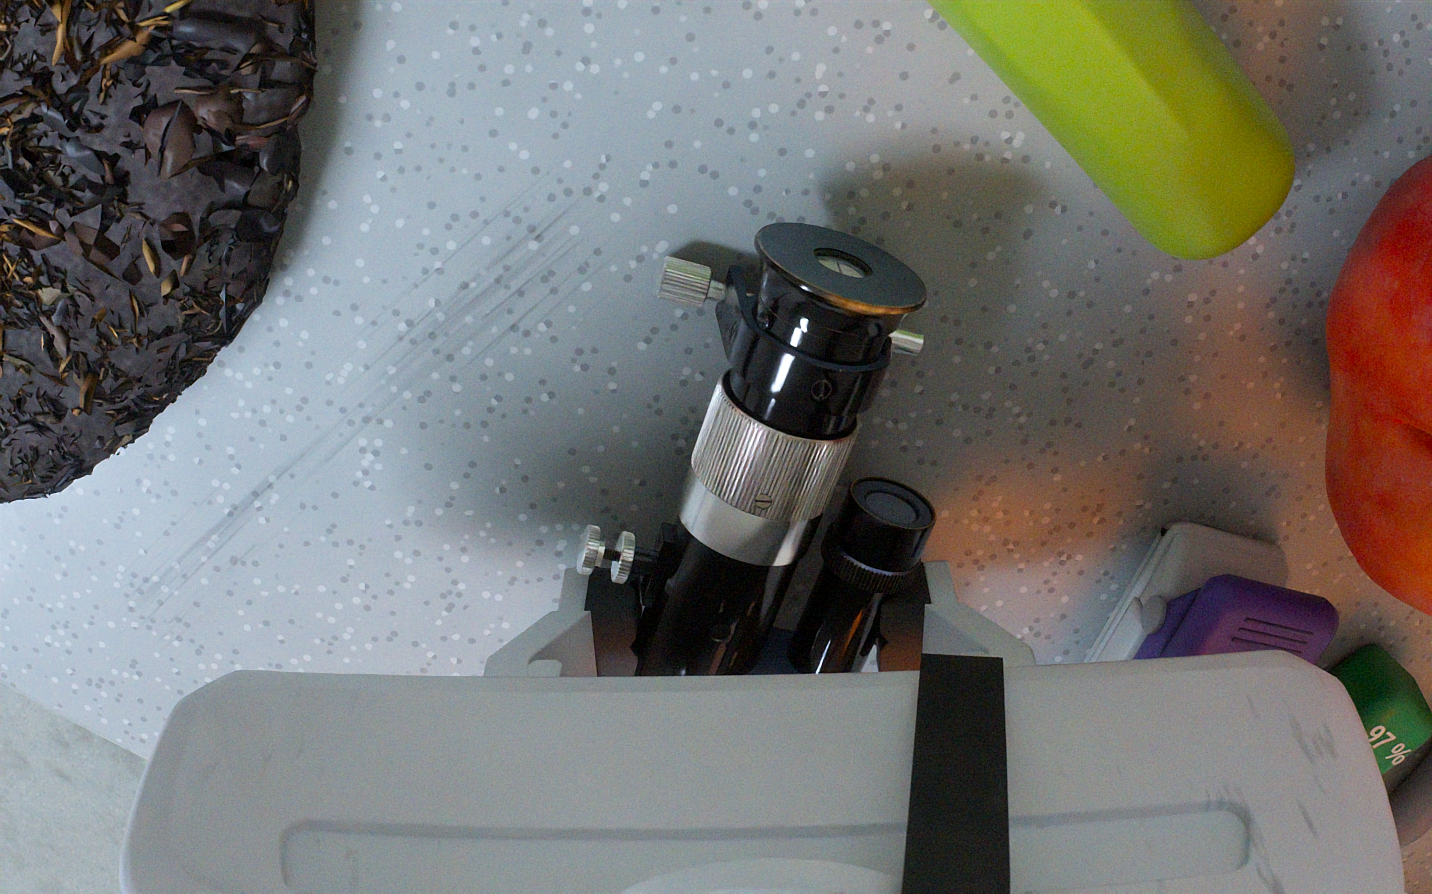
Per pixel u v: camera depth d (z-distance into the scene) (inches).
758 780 8.16
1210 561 11.41
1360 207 10.54
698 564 9.96
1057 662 12.31
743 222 10.01
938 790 7.63
